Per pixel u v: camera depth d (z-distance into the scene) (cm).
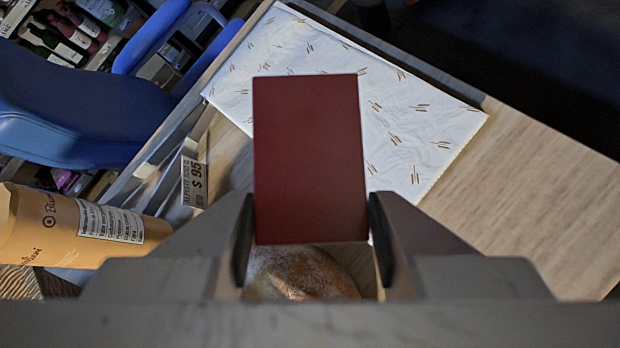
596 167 25.9
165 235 36.8
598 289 23.7
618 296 41.6
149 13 220.7
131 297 5.7
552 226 25.9
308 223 9.4
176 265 6.2
